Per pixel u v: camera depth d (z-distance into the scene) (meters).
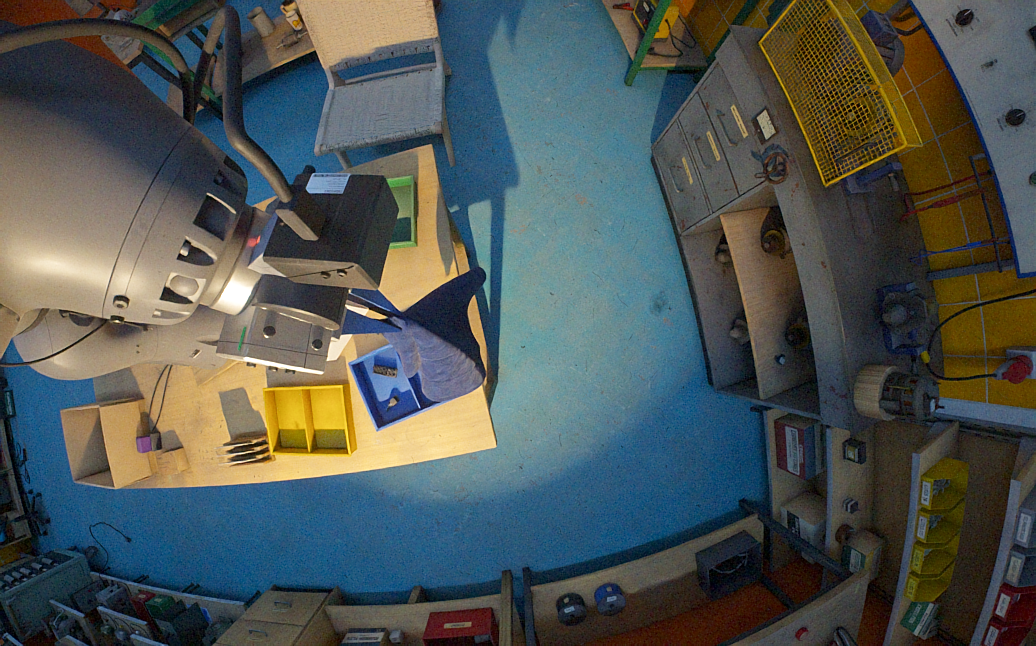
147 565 1.438
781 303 1.093
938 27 0.331
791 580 1.200
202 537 1.457
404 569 1.459
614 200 1.535
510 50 1.575
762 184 0.850
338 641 1.246
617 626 1.278
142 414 0.643
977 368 0.524
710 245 1.415
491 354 1.505
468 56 1.574
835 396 0.706
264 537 1.462
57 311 0.262
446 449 0.660
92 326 0.320
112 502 1.457
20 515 1.299
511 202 1.535
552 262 1.523
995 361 0.464
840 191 0.664
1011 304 0.405
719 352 1.394
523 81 1.565
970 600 0.413
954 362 0.606
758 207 1.094
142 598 1.170
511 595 1.281
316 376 0.666
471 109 1.557
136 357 0.416
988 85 0.280
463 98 1.561
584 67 1.570
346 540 1.465
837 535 0.908
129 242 0.069
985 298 0.484
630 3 1.416
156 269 0.080
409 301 0.672
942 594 0.527
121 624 0.963
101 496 1.458
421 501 1.476
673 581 1.288
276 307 0.125
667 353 1.504
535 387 1.499
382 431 0.661
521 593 1.453
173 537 1.453
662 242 1.527
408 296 0.673
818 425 1.130
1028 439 0.336
